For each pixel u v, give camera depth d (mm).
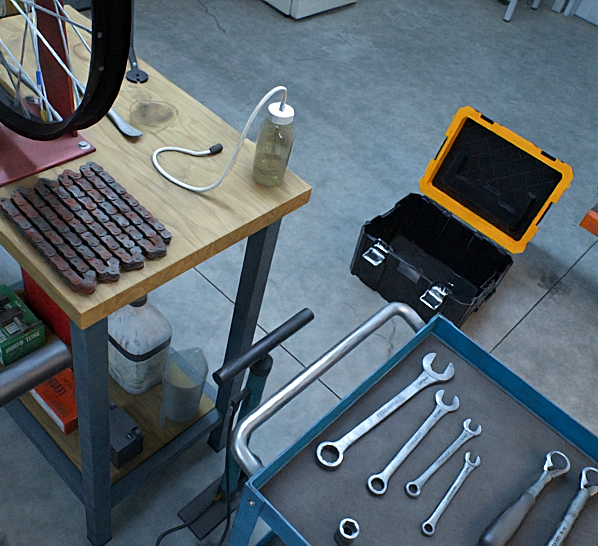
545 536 854
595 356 2252
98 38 739
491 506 868
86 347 952
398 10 3941
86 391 1038
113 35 744
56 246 899
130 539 1531
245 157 1146
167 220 998
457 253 2361
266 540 1114
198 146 1141
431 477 880
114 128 1129
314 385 1936
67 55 845
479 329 2230
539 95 3534
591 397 2119
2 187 977
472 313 2277
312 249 2339
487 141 2223
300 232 2389
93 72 763
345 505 828
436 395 969
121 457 1420
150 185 1046
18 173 993
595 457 948
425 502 853
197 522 1576
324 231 2419
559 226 2737
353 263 2260
